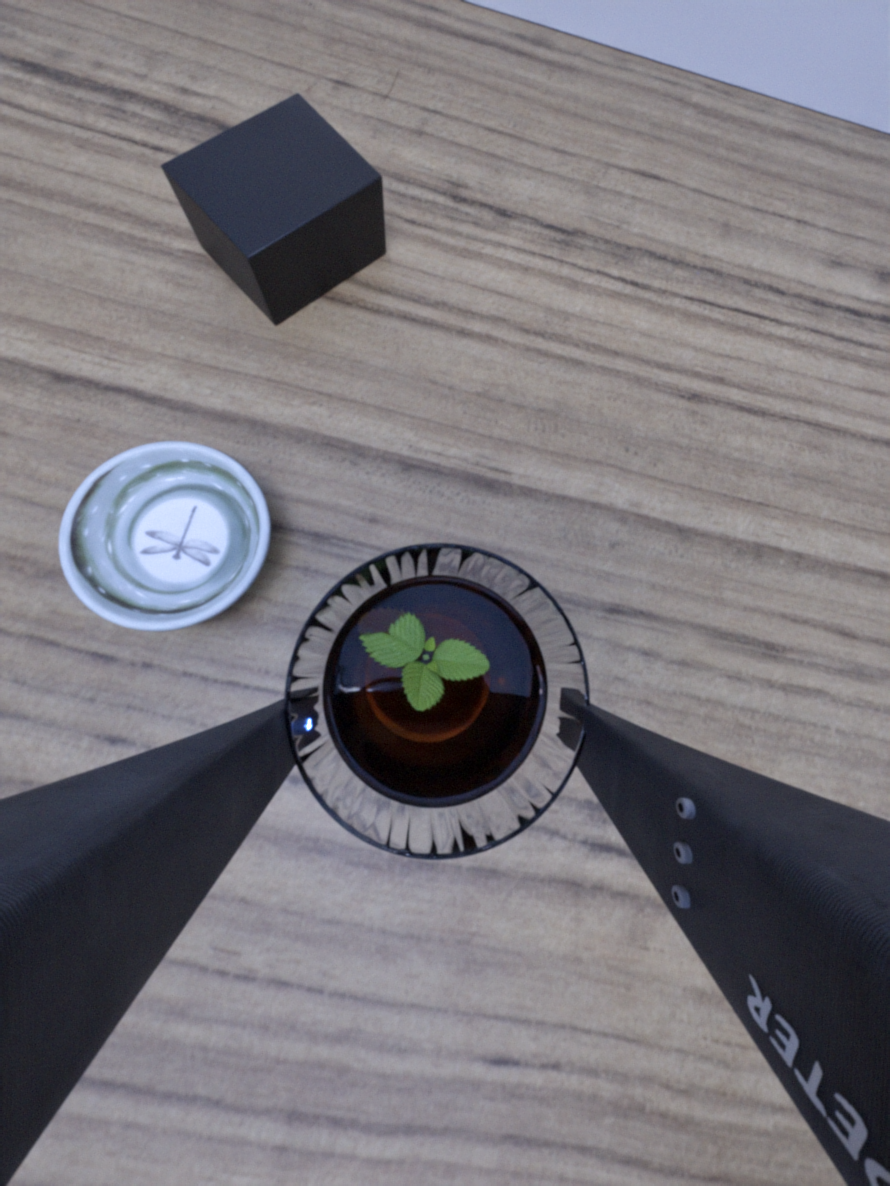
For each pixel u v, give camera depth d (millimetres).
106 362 231
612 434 255
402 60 294
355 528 228
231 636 211
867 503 264
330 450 235
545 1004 194
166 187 256
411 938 194
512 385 254
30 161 250
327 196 214
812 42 295
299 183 213
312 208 211
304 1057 181
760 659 237
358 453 236
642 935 204
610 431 255
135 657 205
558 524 240
